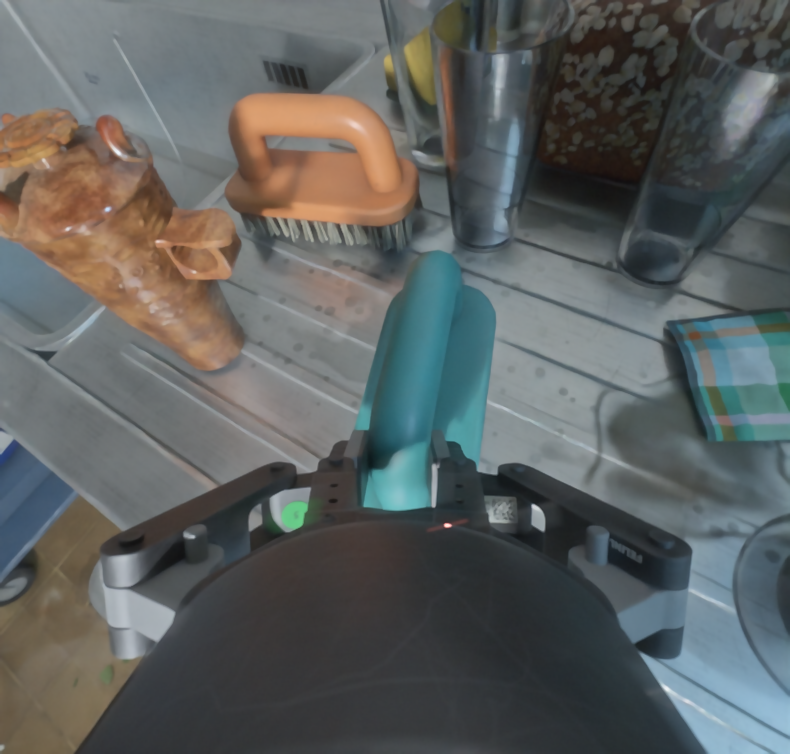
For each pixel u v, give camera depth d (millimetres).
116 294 208
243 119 282
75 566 1078
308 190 314
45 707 931
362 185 310
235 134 294
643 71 270
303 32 542
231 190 325
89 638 991
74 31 786
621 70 274
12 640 1007
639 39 262
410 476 161
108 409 291
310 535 53
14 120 175
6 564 955
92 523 1129
